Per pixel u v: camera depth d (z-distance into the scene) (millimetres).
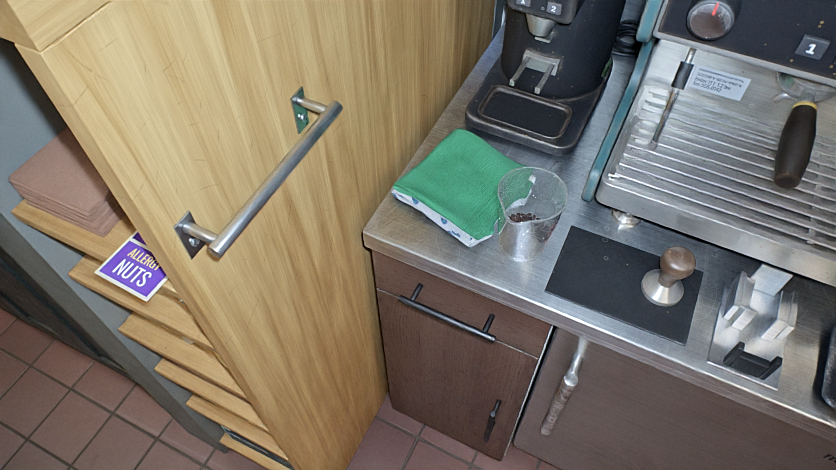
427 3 960
